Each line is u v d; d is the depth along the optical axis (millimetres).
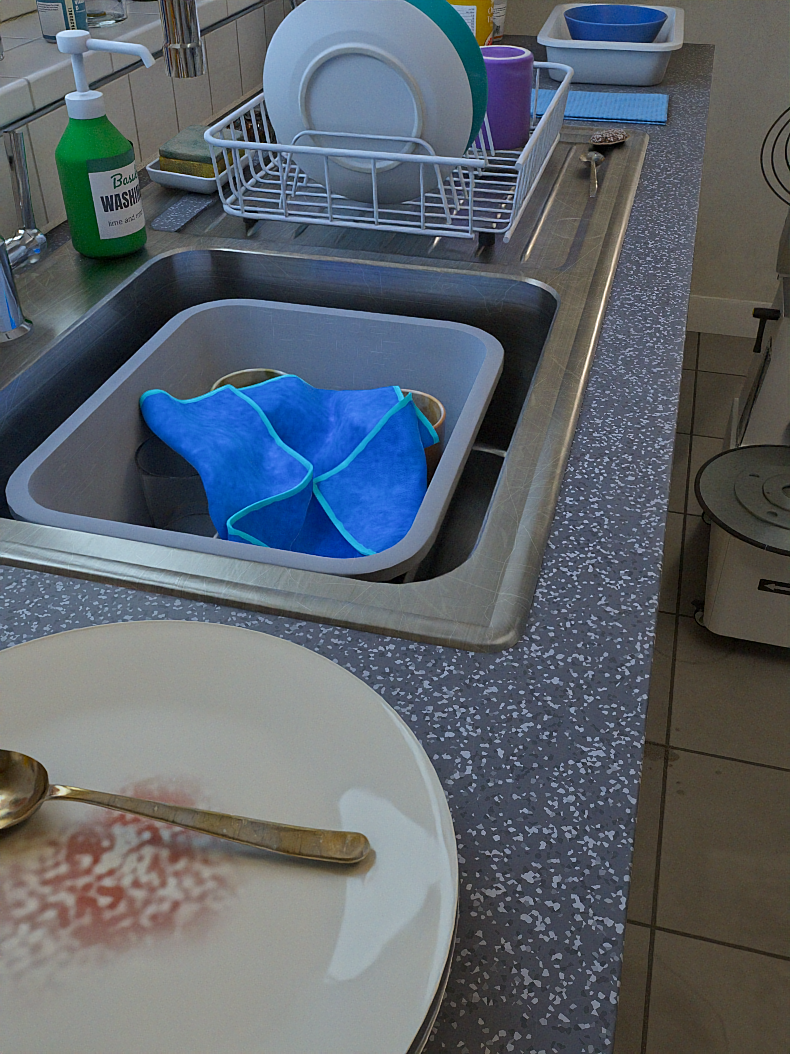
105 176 878
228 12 1273
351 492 801
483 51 1124
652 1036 1264
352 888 375
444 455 717
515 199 919
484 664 507
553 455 654
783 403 1803
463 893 404
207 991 345
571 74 1131
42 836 396
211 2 1225
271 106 952
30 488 696
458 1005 368
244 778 418
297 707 441
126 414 814
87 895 374
